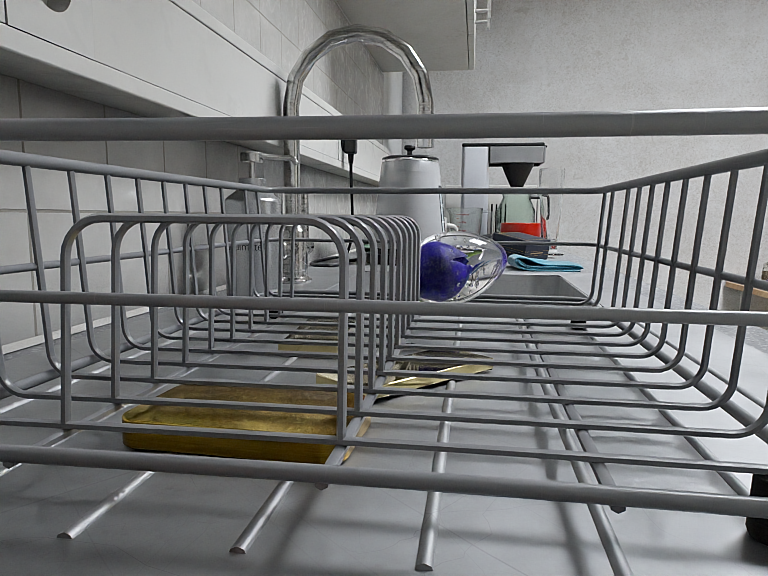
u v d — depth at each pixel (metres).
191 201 0.698
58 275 0.480
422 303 0.162
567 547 0.180
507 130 0.150
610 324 0.418
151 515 0.197
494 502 0.207
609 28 2.516
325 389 0.264
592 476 0.229
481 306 0.160
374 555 0.175
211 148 0.747
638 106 2.537
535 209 2.106
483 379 0.284
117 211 0.556
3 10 0.354
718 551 0.179
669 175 0.336
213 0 0.744
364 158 1.482
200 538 0.183
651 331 0.512
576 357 0.421
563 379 0.279
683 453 0.252
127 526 0.190
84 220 0.212
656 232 2.587
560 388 0.273
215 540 0.182
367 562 0.171
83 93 0.481
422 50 1.787
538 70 2.576
